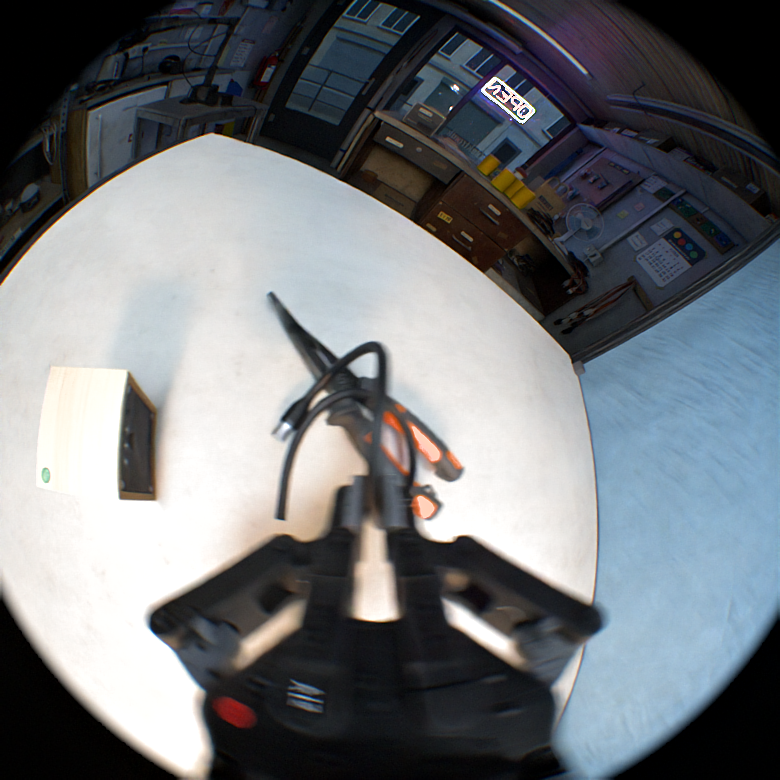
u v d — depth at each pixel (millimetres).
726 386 230
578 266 1208
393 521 88
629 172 962
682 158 415
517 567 63
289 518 160
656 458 353
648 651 136
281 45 758
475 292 439
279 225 257
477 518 247
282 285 230
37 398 62
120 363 123
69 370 61
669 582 201
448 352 323
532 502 307
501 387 361
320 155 2071
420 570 66
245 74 854
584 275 1201
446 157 845
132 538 90
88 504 76
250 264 218
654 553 265
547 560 283
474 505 252
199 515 127
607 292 1092
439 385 291
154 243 161
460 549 73
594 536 389
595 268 1252
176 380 148
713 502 194
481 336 385
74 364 94
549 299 1537
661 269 814
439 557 76
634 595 251
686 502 252
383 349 144
